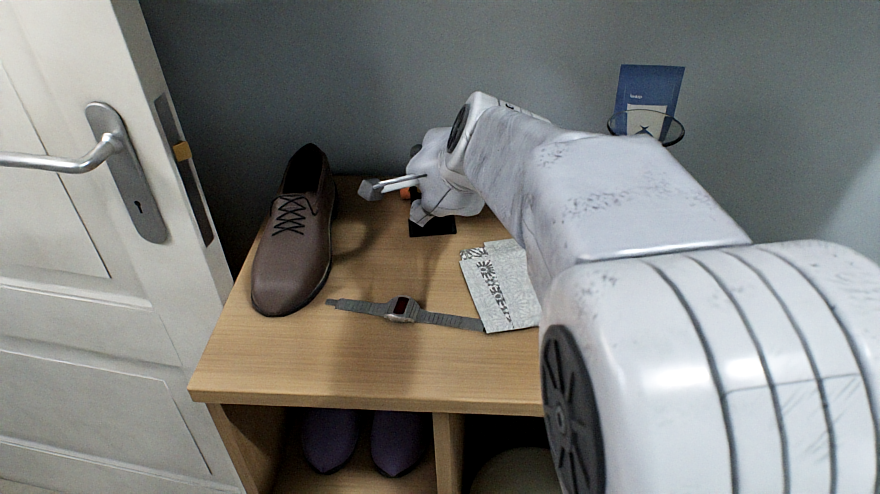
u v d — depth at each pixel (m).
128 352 1.004
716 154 0.887
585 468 0.183
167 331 0.940
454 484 0.824
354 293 0.738
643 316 0.166
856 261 0.180
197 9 0.803
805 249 0.189
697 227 0.223
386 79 0.848
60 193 0.798
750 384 0.156
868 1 0.739
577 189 0.248
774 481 0.153
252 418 0.769
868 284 0.172
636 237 0.220
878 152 0.867
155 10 0.808
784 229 0.963
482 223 0.831
